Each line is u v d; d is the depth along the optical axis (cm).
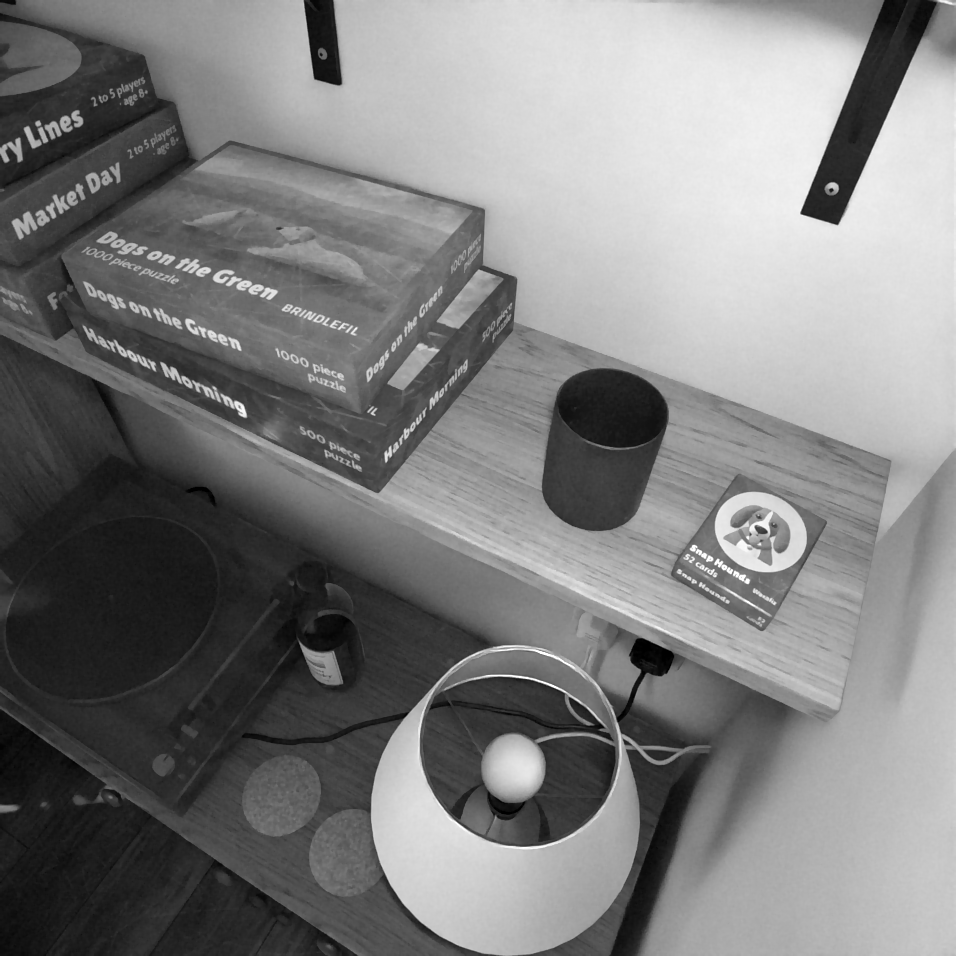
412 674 102.1
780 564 44.6
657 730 98.0
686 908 69.4
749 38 38.8
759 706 77.4
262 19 52.8
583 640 88.5
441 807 55.5
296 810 89.6
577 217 52.0
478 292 55.4
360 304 46.1
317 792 91.1
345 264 48.8
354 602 109.0
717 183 45.3
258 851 86.8
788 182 43.2
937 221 40.6
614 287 54.6
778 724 66.1
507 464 51.7
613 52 42.8
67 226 56.7
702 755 99.6
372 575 113.6
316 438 48.4
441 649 104.6
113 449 118.4
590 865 59.2
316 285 47.2
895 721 40.4
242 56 56.0
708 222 47.5
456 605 106.5
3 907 148.4
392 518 50.3
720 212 46.6
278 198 53.9
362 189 55.1
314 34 51.2
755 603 42.8
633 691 94.0
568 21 42.8
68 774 166.5
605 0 41.0
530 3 43.1
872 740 42.5
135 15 58.1
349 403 46.3
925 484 53.2
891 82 36.7
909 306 44.8
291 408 47.3
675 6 39.5
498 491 50.1
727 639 43.4
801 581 46.2
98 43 58.8
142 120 59.6
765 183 43.9
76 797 163.4
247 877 84.9
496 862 55.2
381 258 49.4
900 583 49.6
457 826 54.7
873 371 49.1
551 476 47.0
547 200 52.2
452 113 50.9
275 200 53.7
